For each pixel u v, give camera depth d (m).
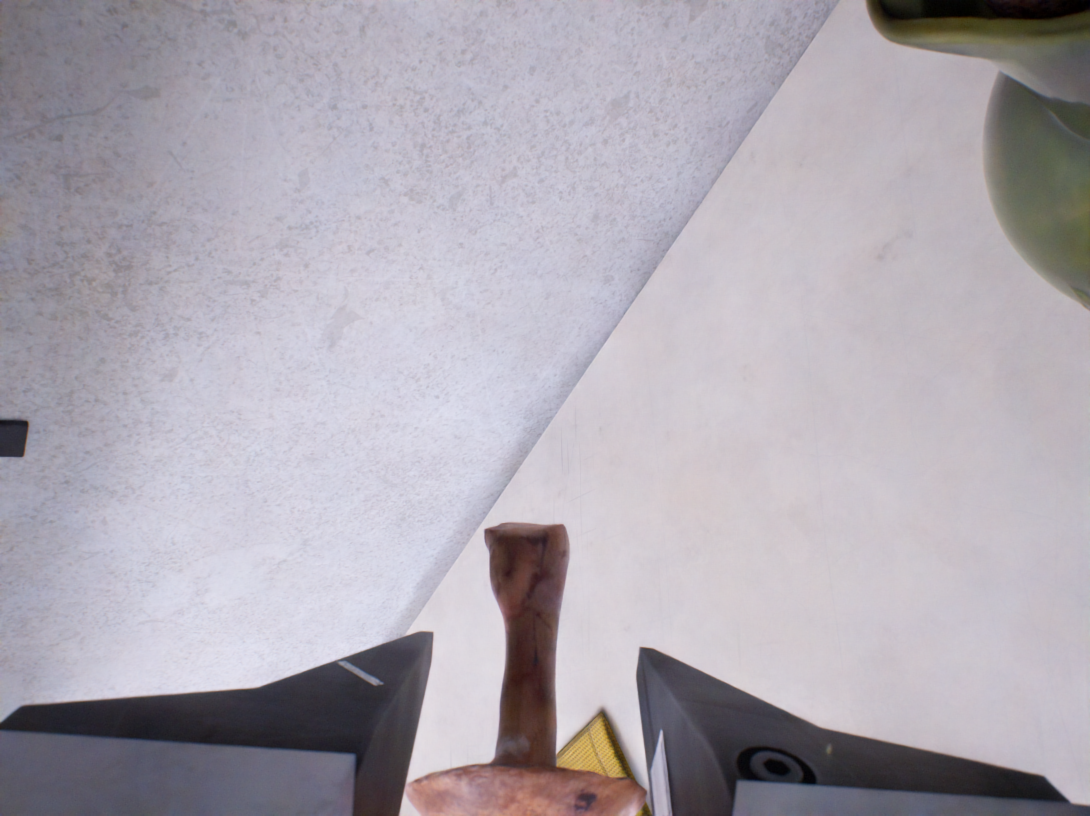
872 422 0.314
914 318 0.303
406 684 0.104
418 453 0.485
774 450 0.351
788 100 0.355
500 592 0.132
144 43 0.254
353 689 0.095
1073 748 0.253
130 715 0.080
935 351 0.296
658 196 0.409
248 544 0.479
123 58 0.255
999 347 0.278
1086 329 0.256
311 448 0.438
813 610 0.331
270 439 0.418
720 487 0.374
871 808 0.072
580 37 0.321
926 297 0.299
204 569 0.478
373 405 0.434
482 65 0.311
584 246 0.413
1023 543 0.268
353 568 0.553
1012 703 0.268
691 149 0.394
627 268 0.441
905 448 0.303
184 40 0.259
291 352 0.379
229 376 0.374
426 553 0.582
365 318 0.384
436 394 0.450
